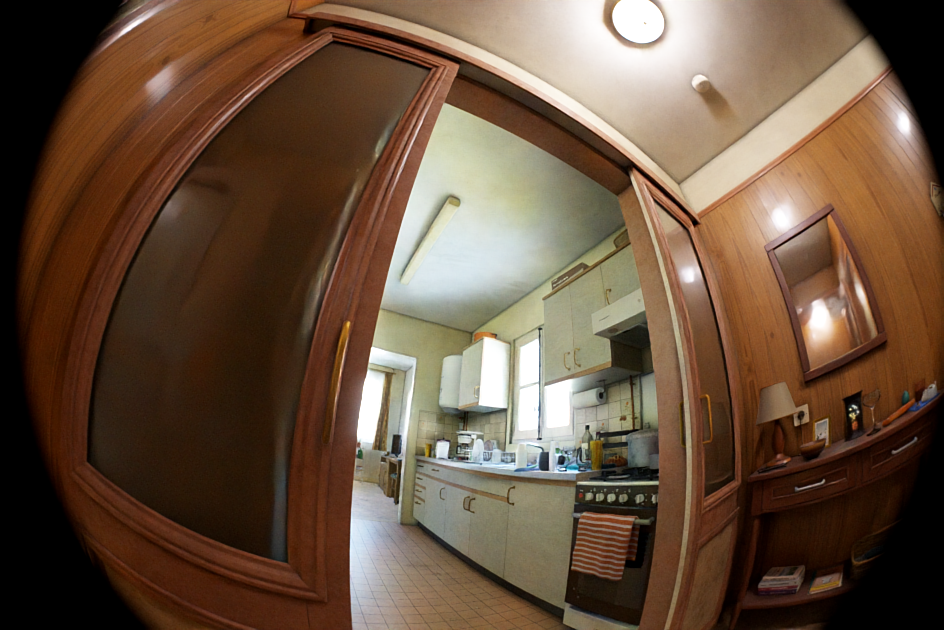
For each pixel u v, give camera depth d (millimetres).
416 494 2985
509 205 2159
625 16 815
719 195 1442
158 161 296
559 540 1159
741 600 393
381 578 1317
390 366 7014
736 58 822
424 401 3599
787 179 977
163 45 181
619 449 1684
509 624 899
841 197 644
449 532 2094
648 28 825
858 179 513
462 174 1924
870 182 433
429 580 1422
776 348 980
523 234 2434
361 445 6018
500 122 1048
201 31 281
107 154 195
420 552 1979
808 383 765
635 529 814
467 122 1563
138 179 262
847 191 600
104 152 181
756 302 1140
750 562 483
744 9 522
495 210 2214
